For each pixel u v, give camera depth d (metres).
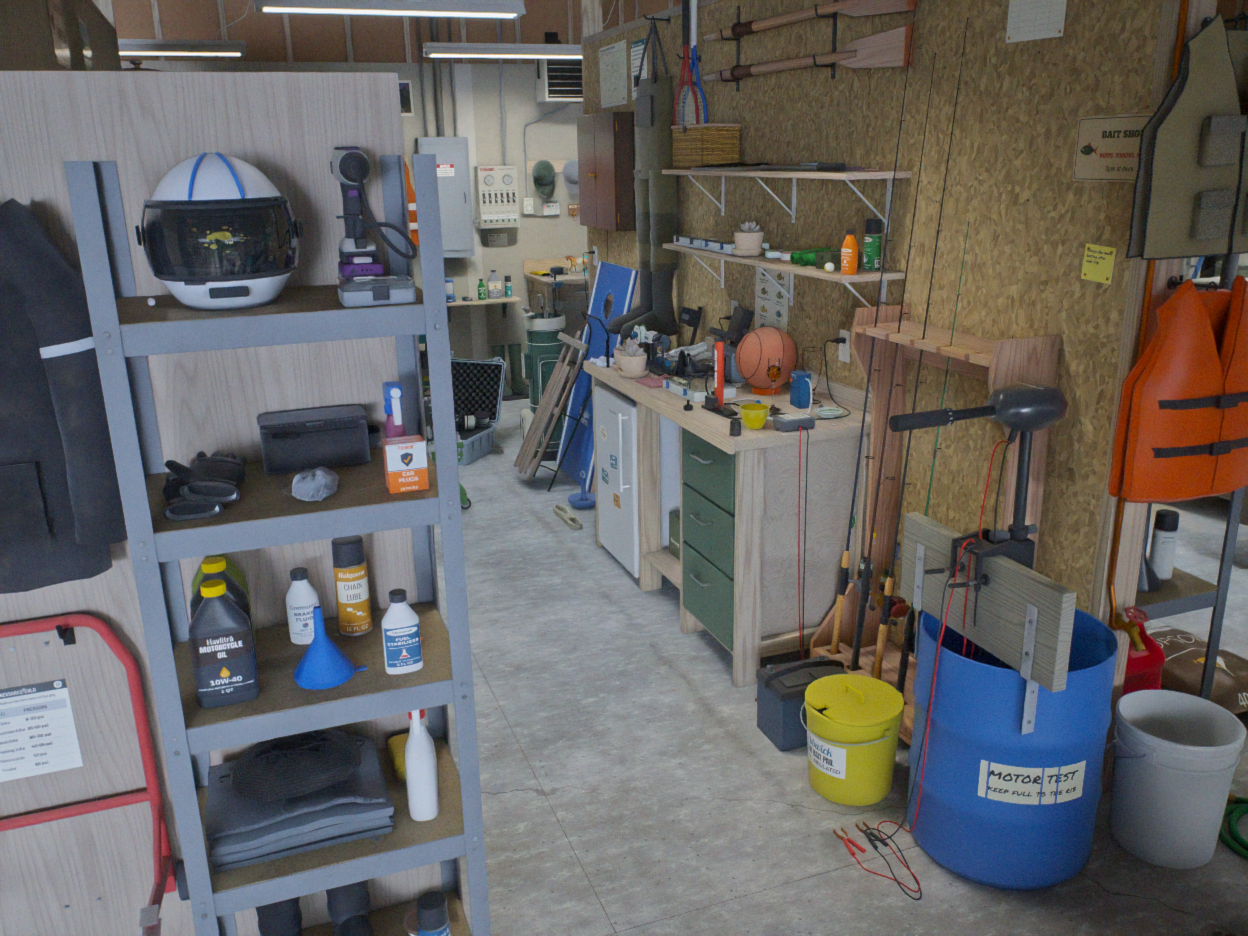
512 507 5.511
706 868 2.707
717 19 4.425
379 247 2.045
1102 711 2.492
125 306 1.778
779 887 2.631
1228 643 3.856
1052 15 2.680
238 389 2.023
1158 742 2.576
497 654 3.891
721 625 3.651
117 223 1.869
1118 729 2.720
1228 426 2.486
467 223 7.730
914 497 3.507
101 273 1.547
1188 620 4.048
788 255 3.831
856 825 2.854
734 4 4.269
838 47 3.606
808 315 4.016
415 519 1.826
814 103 3.793
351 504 1.799
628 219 5.573
